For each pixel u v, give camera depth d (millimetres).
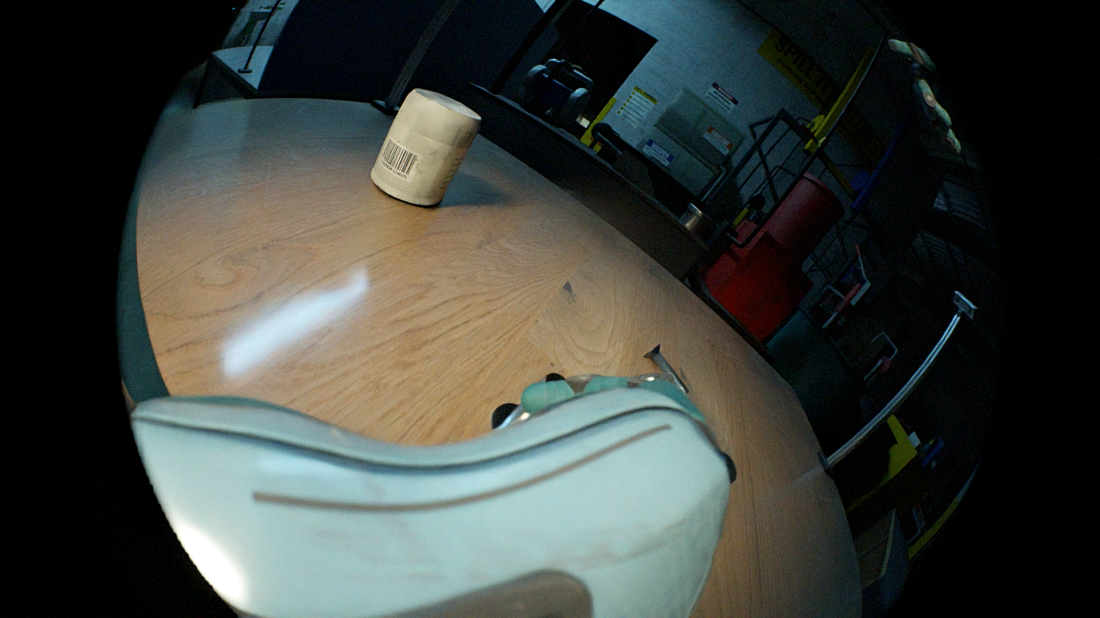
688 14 2414
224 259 126
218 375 91
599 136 1008
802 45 2148
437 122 261
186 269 99
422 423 156
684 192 1131
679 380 349
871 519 1193
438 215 331
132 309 308
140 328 341
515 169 691
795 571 207
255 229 158
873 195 2585
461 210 373
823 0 1605
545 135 909
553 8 762
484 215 400
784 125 2675
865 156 2437
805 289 1003
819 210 908
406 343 188
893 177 2370
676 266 976
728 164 3049
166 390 383
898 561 371
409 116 257
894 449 1144
